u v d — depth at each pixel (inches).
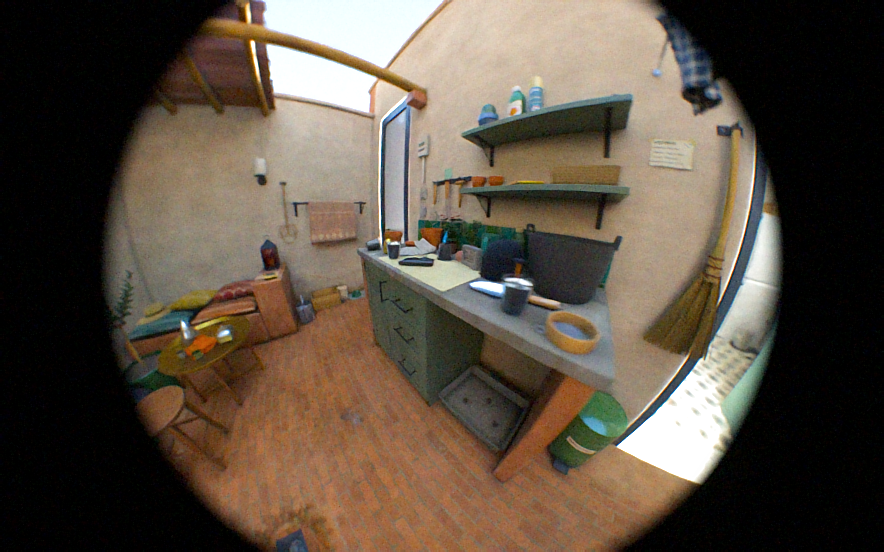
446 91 37.20
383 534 10.89
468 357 41.00
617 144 16.97
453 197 43.72
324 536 8.72
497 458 22.91
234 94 27.37
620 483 12.94
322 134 59.05
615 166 14.36
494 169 33.52
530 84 20.49
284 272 55.09
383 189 74.59
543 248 18.70
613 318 21.68
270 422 22.93
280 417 24.78
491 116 25.89
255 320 42.03
